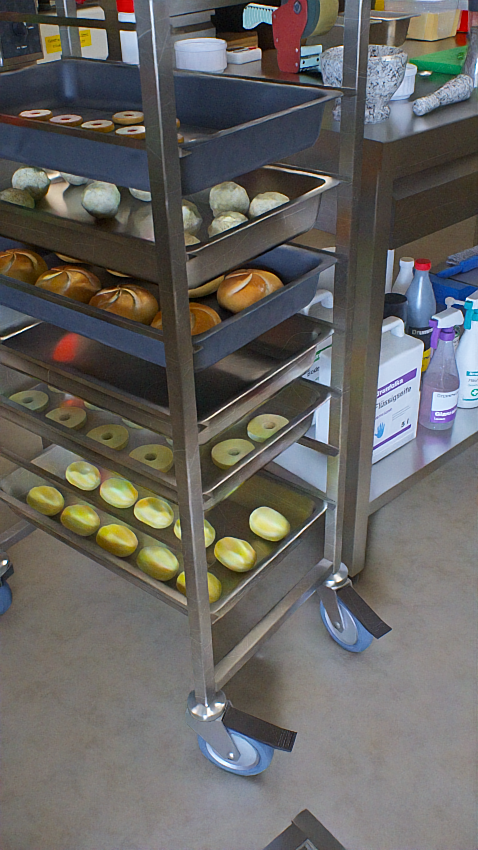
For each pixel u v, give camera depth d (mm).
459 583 1660
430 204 1313
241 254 978
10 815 1267
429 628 1561
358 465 1488
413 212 1290
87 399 1147
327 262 1126
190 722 1262
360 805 1263
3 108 1214
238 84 1098
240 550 1315
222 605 1189
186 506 1027
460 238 3286
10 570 1560
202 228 1115
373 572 1694
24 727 1401
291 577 1688
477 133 1270
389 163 1155
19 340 1333
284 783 1298
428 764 1319
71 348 1304
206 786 1298
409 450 1715
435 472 1977
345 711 1409
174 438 978
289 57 1569
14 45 2326
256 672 1485
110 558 1280
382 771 1311
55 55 2692
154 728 1391
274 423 1283
